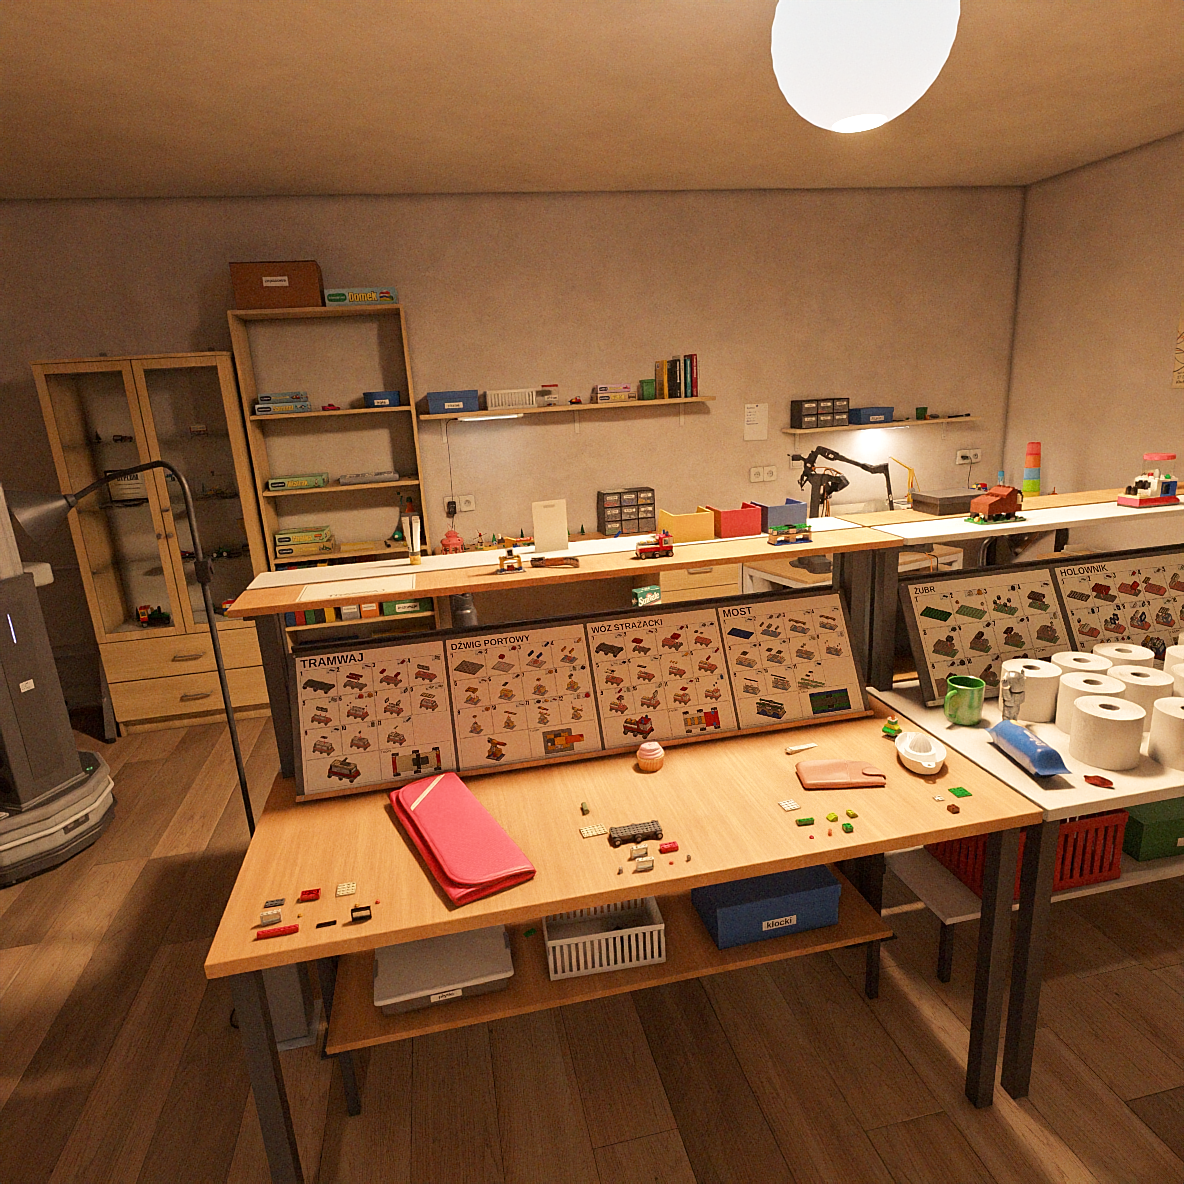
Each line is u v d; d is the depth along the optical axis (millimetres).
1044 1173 1538
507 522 4402
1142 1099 1678
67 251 3652
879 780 1579
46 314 3697
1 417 3764
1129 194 3903
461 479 4290
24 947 2375
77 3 1897
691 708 1835
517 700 1776
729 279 4320
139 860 2798
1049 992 1975
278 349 3915
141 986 2184
